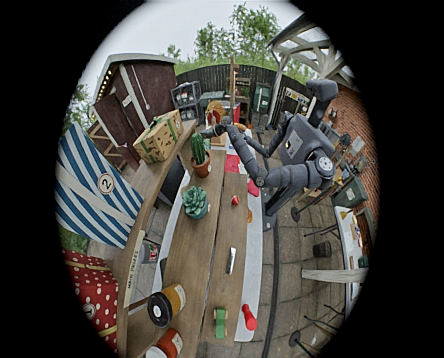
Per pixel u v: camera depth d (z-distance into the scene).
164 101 1.901
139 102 1.148
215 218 0.288
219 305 0.251
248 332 0.224
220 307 0.246
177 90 2.105
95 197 0.053
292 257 0.885
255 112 2.267
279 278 0.799
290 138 0.375
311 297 0.490
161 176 0.195
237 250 0.359
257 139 2.253
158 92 1.569
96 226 0.053
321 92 0.101
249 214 0.515
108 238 0.074
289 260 0.878
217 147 0.917
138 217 0.143
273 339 0.380
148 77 1.086
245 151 0.376
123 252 0.105
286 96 1.815
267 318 0.569
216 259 0.348
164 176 0.206
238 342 0.461
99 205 0.060
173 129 0.235
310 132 0.229
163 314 0.088
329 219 0.951
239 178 0.544
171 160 0.228
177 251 0.241
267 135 2.384
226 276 0.310
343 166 0.717
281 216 1.208
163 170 0.202
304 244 0.919
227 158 0.816
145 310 0.172
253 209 0.570
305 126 0.250
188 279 0.202
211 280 0.305
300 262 0.814
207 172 0.354
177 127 0.254
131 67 0.590
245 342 0.447
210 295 0.274
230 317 0.221
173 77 1.871
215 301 0.260
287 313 0.521
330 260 0.605
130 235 0.124
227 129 0.378
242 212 0.442
